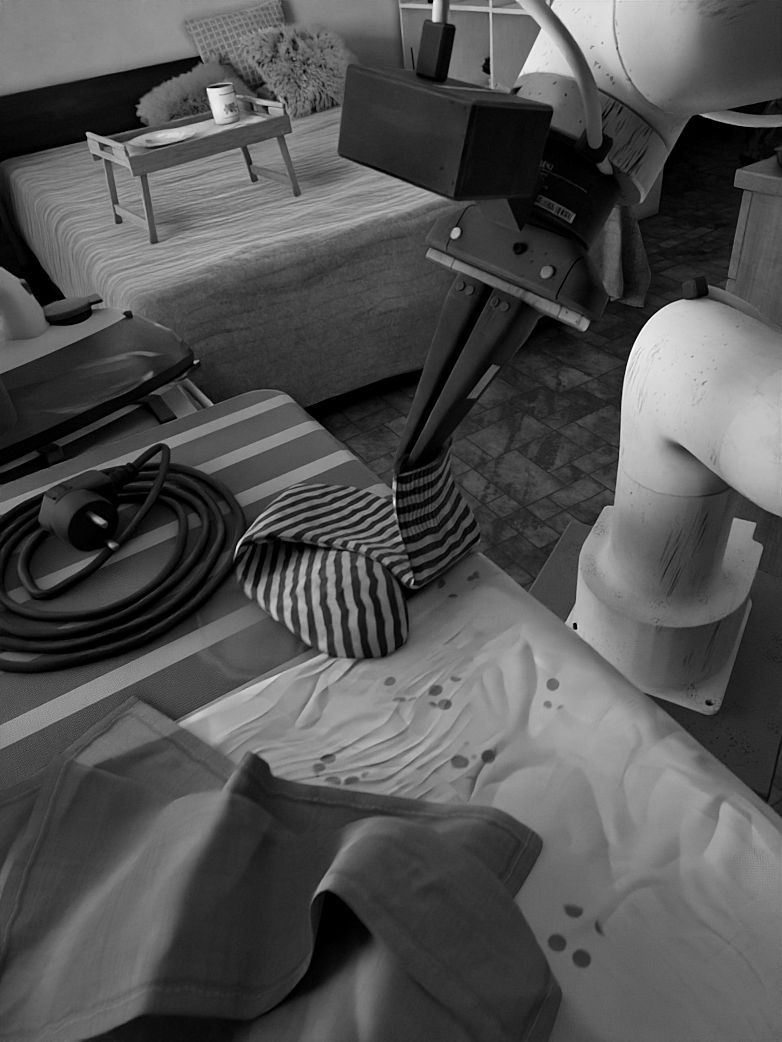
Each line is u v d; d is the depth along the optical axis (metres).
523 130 0.266
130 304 1.821
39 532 0.478
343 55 3.246
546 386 2.281
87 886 0.292
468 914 0.251
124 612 0.413
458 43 3.584
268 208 2.242
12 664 0.392
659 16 0.268
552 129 0.313
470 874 0.261
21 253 3.428
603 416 2.123
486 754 0.326
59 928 0.281
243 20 3.318
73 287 2.373
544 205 0.326
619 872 0.282
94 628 0.408
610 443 2.020
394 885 0.251
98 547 0.466
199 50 3.321
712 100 0.289
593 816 0.299
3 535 0.480
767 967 0.252
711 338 0.415
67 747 0.355
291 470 0.511
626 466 0.498
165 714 0.364
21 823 0.312
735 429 0.384
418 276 2.119
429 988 0.232
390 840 0.265
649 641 0.537
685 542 0.500
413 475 0.363
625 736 0.319
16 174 2.947
